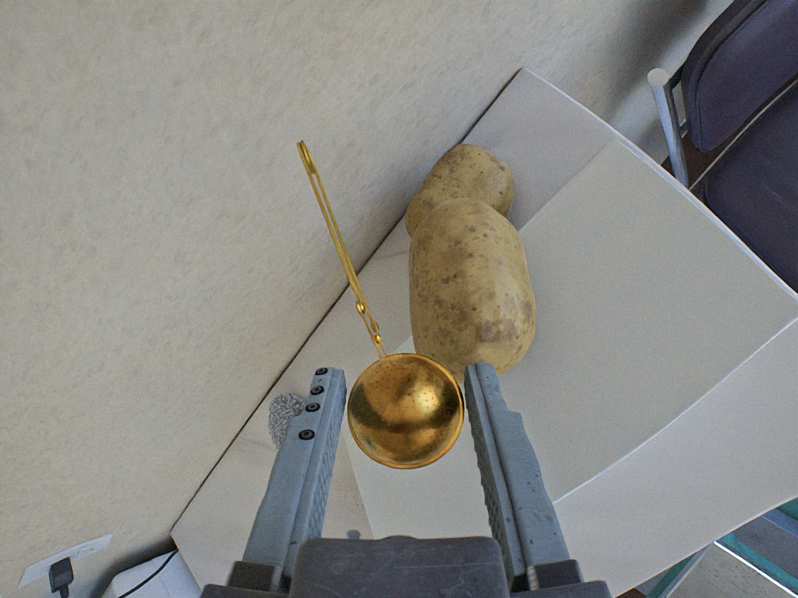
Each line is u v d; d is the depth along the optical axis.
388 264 0.425
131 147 0.199
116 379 0.321
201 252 0.292
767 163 0.514
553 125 0.336
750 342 0.146
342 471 0.452
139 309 0.288
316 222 0.351
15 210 0.172
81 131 0.171
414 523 0.246
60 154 0.171
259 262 0.342
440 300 0.203
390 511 0.263
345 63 0.249
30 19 0.129
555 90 0.334
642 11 0.395
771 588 0.318
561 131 0.333
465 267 0.198
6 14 0.125
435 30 0.269
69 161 0.177
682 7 0.442
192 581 0.686
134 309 0.284
